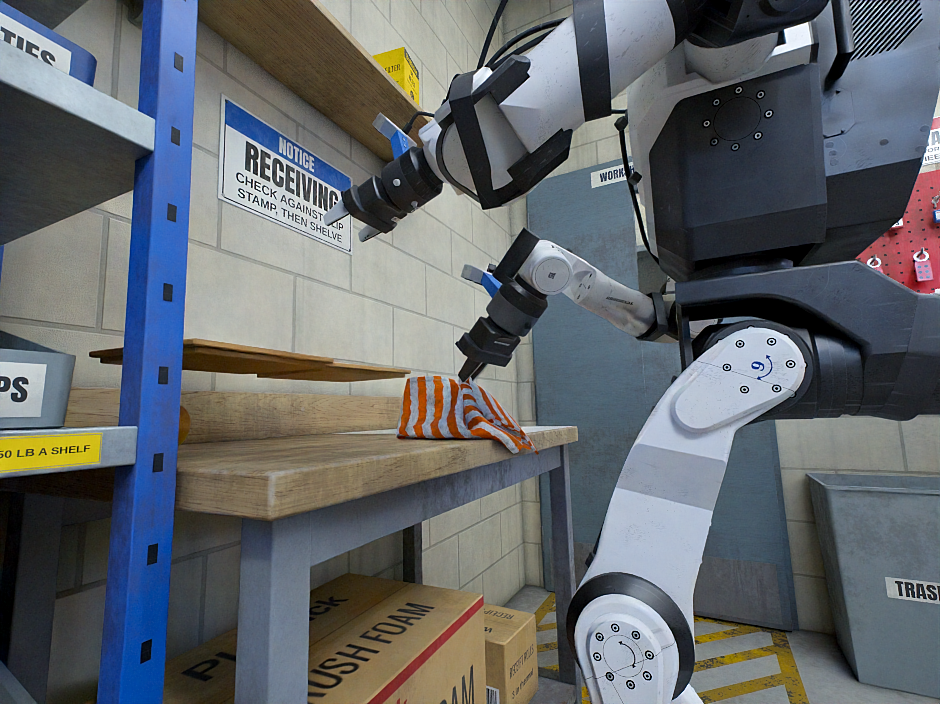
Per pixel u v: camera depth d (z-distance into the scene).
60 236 0.737
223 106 1.013
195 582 0.879
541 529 2.242
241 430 0.955
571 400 2.244
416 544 1.389
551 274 0.726
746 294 0.530
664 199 0.557
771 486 1.841
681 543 0.543
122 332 0.803
